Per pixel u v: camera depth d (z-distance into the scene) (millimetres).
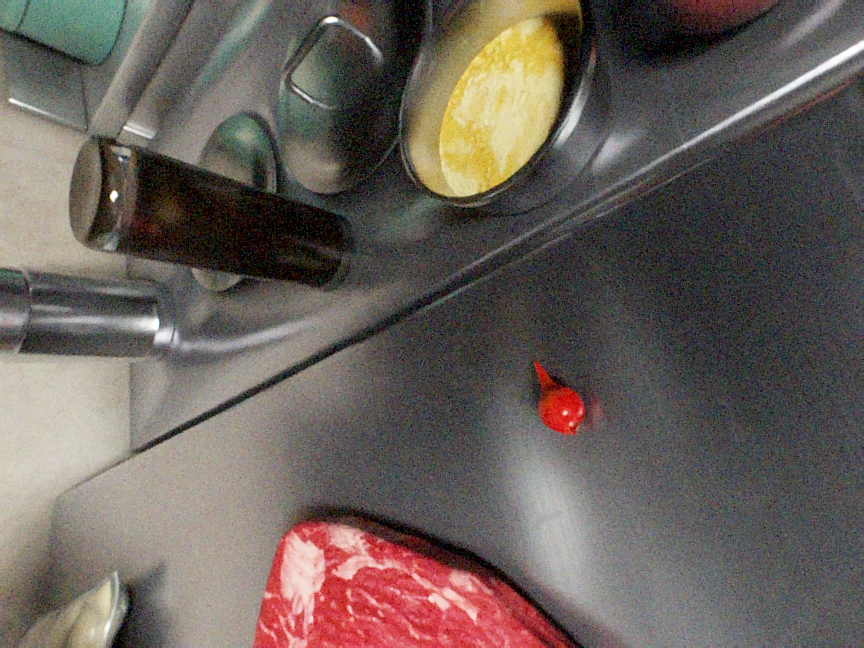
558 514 160
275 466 276
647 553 142
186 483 346
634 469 145
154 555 362
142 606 362
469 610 161
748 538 127
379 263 322
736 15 175
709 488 133
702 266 138
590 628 151
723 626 130
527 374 172
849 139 123
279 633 226
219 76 511
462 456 188
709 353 135
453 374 195
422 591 175
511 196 219
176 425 510
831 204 123
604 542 150
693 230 141
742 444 129
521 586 167
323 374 255
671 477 139
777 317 127
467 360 190
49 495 530
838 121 125
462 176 256
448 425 194
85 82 707
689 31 187
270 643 229
